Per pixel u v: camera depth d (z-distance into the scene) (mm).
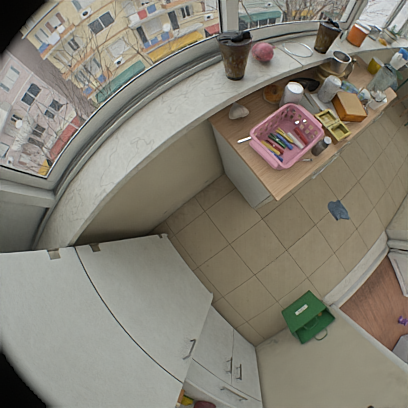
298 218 1307
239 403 420
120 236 890
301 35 431
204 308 913
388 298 1204
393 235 1190
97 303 333
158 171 652
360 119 523
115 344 277
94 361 172
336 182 1339
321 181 1339
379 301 1205
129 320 401
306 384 523
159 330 483
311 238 1289
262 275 1259
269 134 535
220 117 547
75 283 301
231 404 391
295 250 1280
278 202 1320
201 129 608
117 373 196
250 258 1274
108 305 369
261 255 1276
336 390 367
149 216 994
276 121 546
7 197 138
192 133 592
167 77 387
